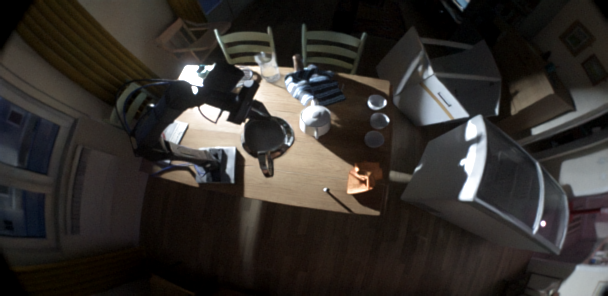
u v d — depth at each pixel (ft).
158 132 1.271
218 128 2.985
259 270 4.428
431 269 4.343
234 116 1.319
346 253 4.596
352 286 4.285
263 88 3.203
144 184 4.979
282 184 2.730
